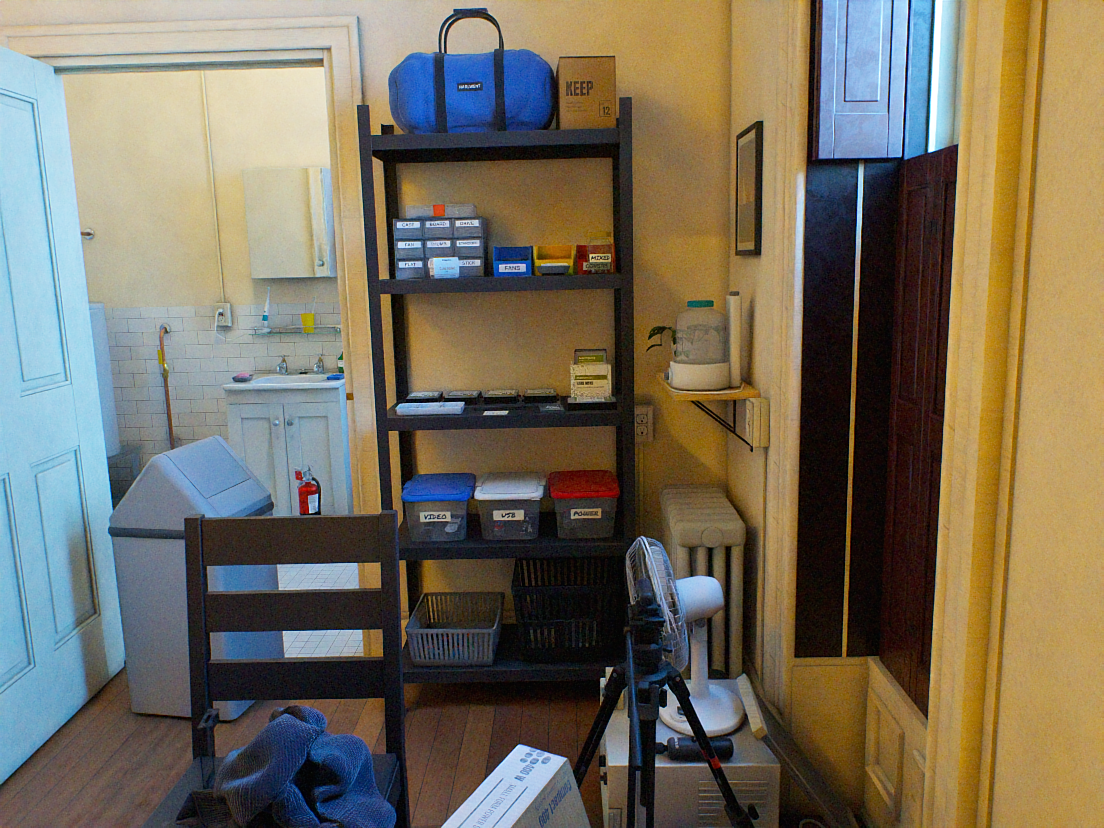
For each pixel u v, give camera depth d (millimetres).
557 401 2779
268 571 2914
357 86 2760
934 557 1785
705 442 2967
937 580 1241
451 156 2788
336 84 2766
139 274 4780
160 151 4664
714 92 2769
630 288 2504
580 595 3010
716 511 2575
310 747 1449
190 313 4813
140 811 2300
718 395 2434
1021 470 1044
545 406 2669
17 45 2760
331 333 4822
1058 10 945
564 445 2975
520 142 2442
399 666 1704
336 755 1458
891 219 1957
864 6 1835
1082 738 931
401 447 2960
